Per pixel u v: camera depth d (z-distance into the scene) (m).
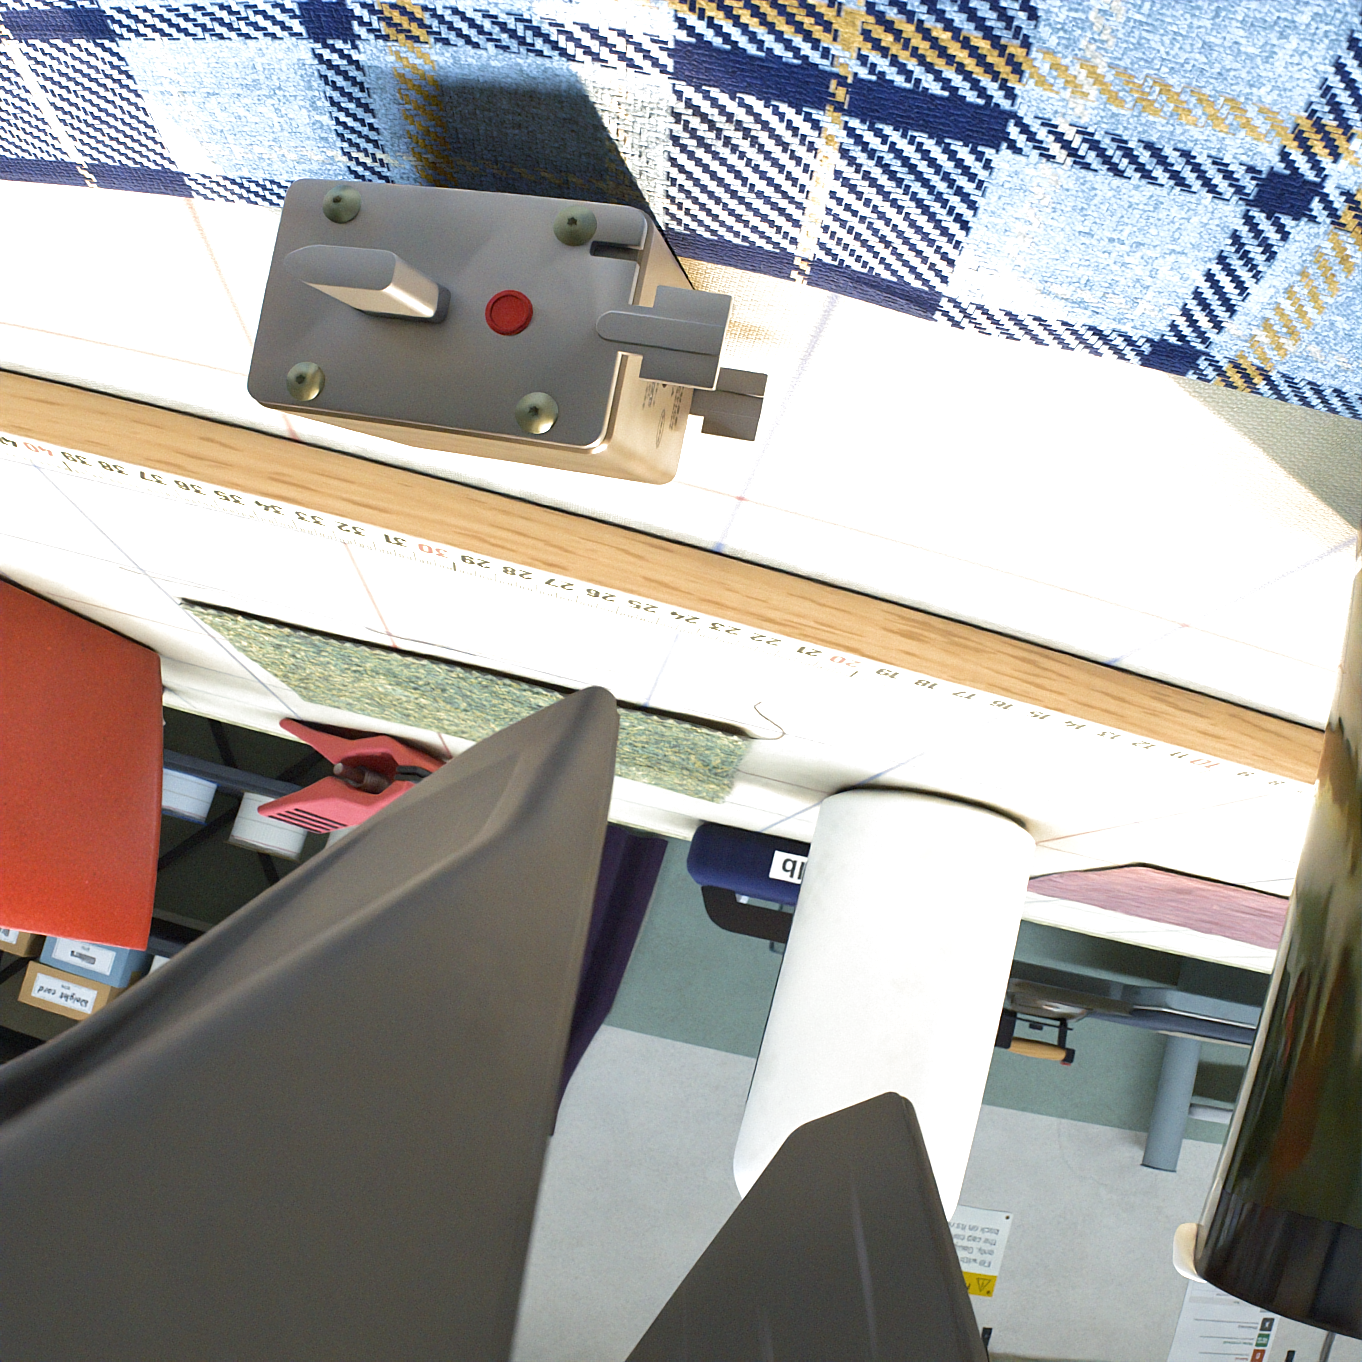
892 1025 0.442
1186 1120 2.355
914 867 0.460
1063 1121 2.430
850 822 0.482
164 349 0.218
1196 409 0.158
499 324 0.120
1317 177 0.106
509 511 0.256
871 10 0.102
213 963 0.069
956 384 0.169
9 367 0.243
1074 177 0.118
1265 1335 2.355
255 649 0.484
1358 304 0.123
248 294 0.189
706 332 0.117
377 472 0.253
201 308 0.197
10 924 0.480
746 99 0.119
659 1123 2.321
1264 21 0.087
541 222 0.119
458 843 0.065
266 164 0.148
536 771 0.066
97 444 0.243
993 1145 2.397
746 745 0.445
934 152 0.120
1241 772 0.277
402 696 0.513
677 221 0.143
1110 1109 2.449
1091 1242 2.369
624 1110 2.318
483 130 0.133
